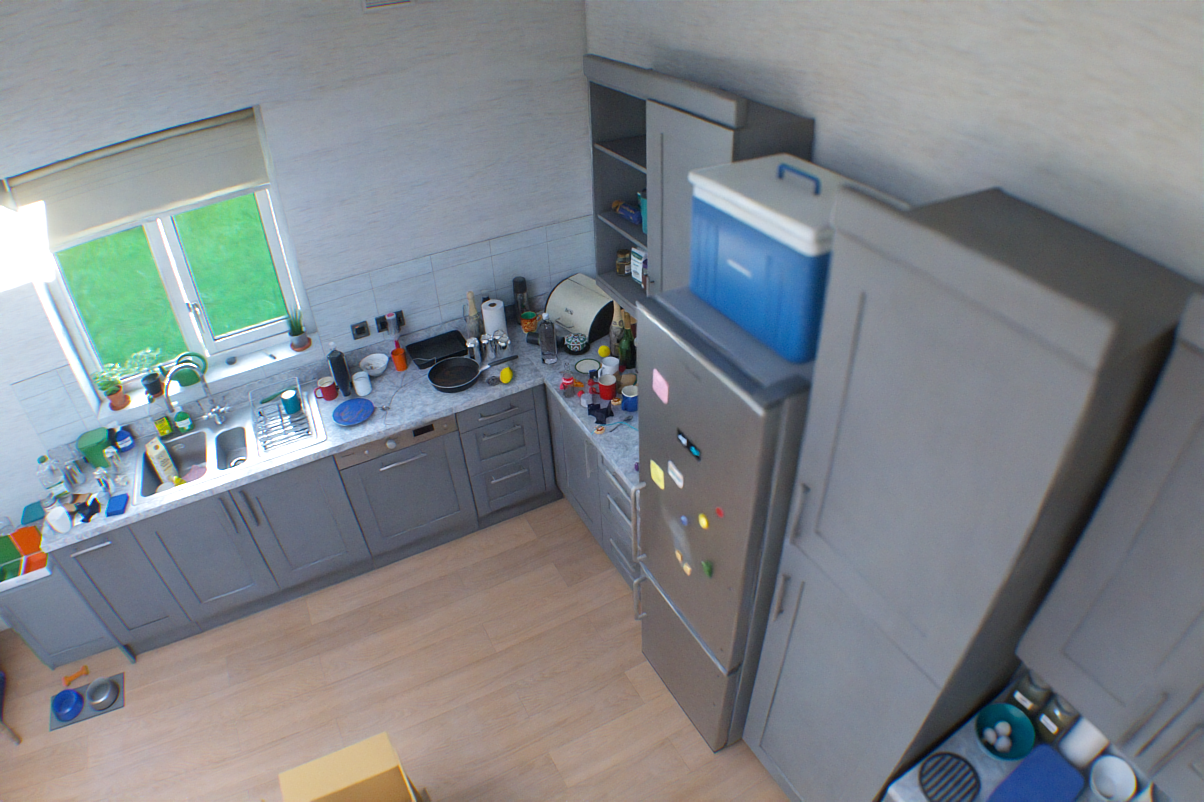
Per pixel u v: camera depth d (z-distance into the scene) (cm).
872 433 142.0
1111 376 93.3
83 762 239.7
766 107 216.0
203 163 265.4
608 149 271.1
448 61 290.5
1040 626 141.8
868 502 149.5
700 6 235.0
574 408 310.8
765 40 212.3
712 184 174.7
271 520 294.0
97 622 278.8
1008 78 142.9
